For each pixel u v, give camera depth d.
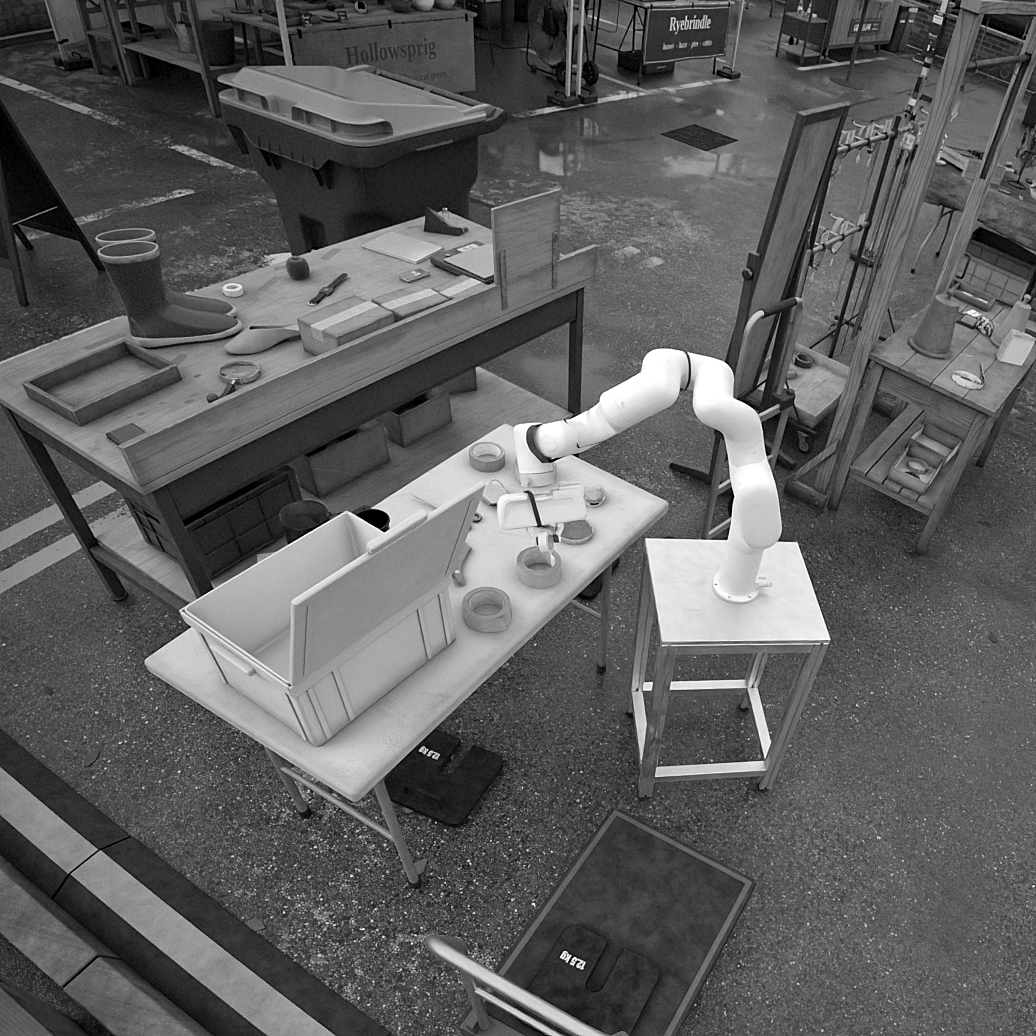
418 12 5.242
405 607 1.515
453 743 2.399
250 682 1.459
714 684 2.616
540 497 1.695
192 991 1.810
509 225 2.288
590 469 2.228
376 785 1.691
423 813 2.246
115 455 1.746
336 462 2.578
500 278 2.378
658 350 1.553
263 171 2.922
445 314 2.258
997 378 3.095
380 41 5.002
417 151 2.842
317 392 2.004
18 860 1.903
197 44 4.778
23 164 3.156
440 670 1.687
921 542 3.483
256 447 1.962
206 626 1.382
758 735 2.530
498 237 2.276
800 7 9.455
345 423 2.185
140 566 2.269
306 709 1.418
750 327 2.320
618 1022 1.871
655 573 1.987
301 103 2.624
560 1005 1.866
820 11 9.986
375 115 2.667
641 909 2.085
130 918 1.862
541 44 7.156
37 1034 1.329
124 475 1.713
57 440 1.862
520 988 1.196
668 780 2.379
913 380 3.015
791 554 2.148
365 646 1.468
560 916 2.026
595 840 2.185
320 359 1.958
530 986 1.879
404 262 2.580
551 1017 1.179
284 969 1.900
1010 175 5.381
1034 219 5.053
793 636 1.951
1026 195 5.182
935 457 3.491
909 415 3.796
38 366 1.888
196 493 1.873
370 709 1.589
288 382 1.909
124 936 1.847
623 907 2.078
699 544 2.092
